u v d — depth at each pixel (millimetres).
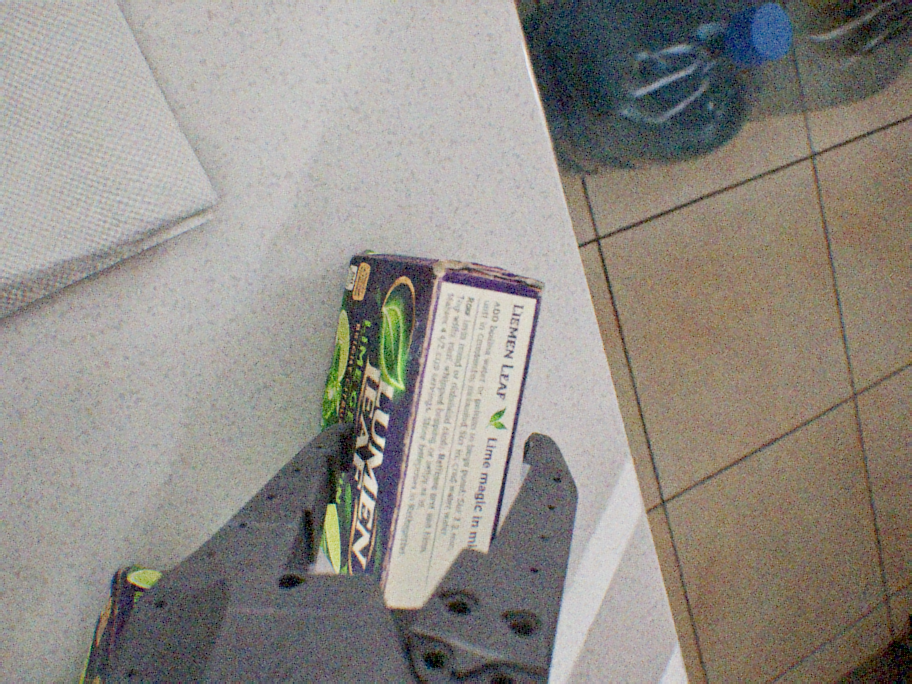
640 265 1359
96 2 189
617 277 1342
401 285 179
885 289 1617
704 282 1420
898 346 1655
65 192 188
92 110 190
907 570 1758
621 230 1336
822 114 1490
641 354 1382
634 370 1380
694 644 1517
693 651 1518
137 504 211
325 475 167
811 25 1453
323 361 227
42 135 186
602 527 275
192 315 211
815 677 1674
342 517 195
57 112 187
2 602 200
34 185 186
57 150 188
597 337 265
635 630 287
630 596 284
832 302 1559
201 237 210
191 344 212
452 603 113
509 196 245
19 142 185
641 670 290
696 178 1386
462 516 169
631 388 1382
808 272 1522
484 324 167
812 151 1491
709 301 1430
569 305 259
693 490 1468
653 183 1350
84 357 201
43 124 186
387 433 171
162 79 201
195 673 101
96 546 208
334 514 203
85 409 203
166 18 200
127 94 194
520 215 247
